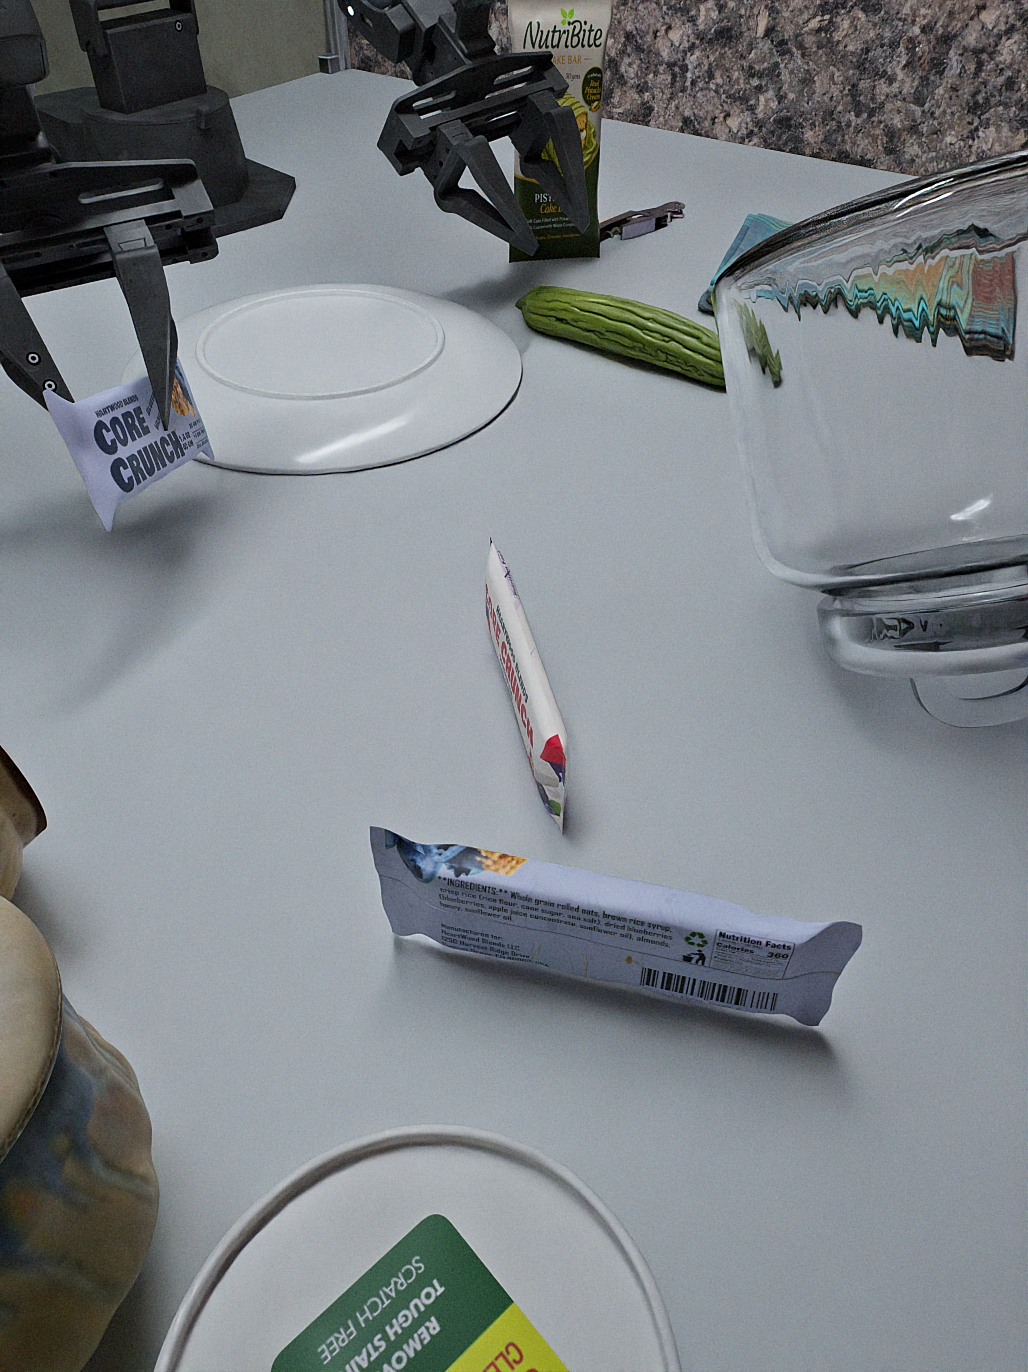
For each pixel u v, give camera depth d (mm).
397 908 374
